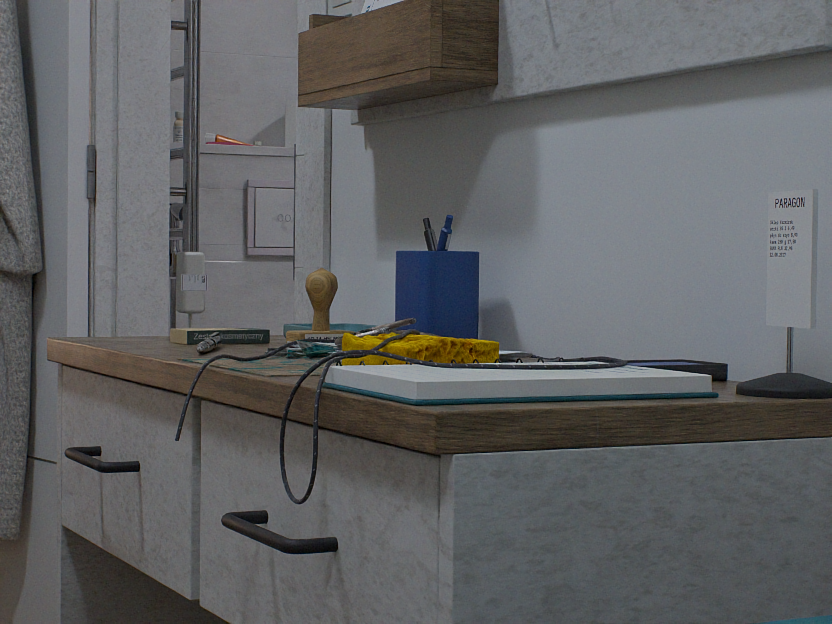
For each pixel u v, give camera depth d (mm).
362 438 1078
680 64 1293
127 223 2869
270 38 3856
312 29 1771
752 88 1240
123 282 2869
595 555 1004
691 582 1036
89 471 1667
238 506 1282
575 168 1464
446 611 969
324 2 1941
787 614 1070
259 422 1241
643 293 1370
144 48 2873
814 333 1178
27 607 2960
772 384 1090
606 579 1008
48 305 2884
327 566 1126
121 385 1566
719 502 1044
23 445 2899
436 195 1706
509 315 1570
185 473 1397
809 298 1084
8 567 3021
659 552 1025
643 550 1020
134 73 2866
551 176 1501
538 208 1522
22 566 2975
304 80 1791
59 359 1726
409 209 1763
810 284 1083
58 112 2848
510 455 976
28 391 2901
